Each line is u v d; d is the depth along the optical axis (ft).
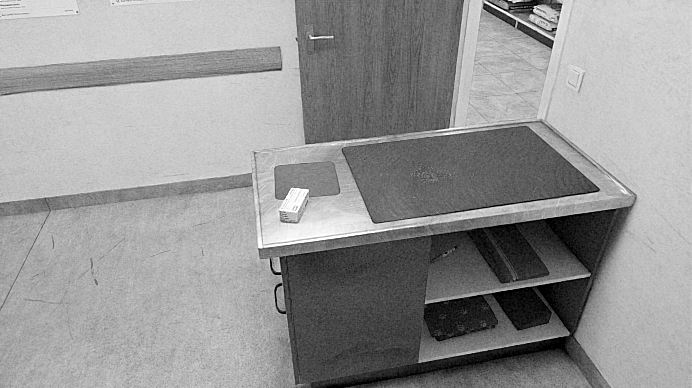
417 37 9.121
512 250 6.421
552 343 6.997
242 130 10.031
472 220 5.065
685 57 4.531
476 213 5.148
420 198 5.361
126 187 10.247
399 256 5.312
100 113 9.278
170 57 8.888
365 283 5.444
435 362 6.708
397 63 9.326
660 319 5.236
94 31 8.466
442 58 9.463
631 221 5.478
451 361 6.767
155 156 9.983
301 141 10.433
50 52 8.519
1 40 8.269
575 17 5.979
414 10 8.826
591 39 5.748
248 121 9.946
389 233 4.945
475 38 9.534
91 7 8.251
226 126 9.915
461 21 9.127
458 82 9.998
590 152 6.019
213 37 8.901
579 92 6.081
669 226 4.961
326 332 5.779
